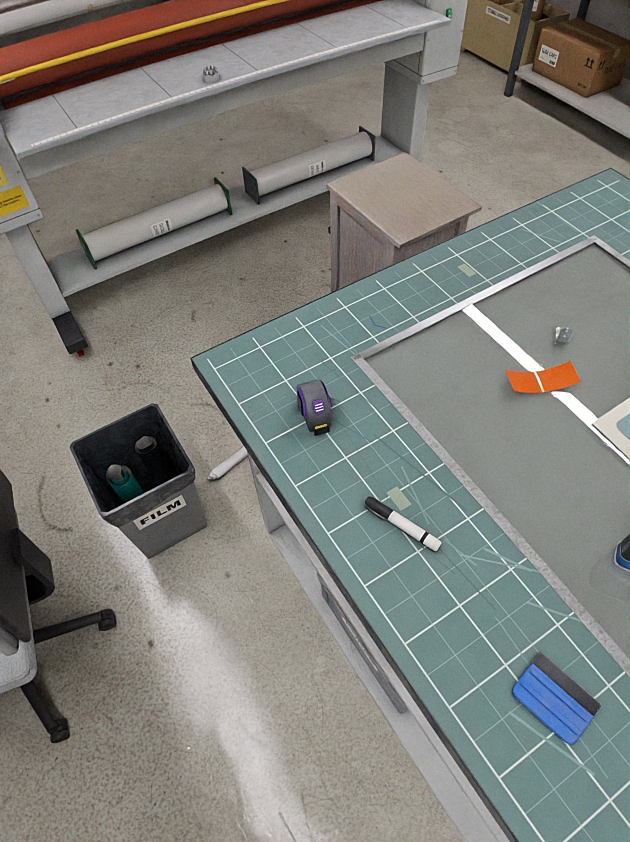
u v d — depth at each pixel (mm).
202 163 3088
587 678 759
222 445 2052
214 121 3346
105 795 1444
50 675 1618
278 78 1970
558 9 3374
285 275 2552
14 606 1091
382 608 823
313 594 1622
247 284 2525
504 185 2911
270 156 3108
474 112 3343
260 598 1737
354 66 2096
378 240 1846
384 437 988
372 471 951
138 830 1398
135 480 1543
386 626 808
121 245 2273
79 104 1704
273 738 1517
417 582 843
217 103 1917
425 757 1381
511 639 793
